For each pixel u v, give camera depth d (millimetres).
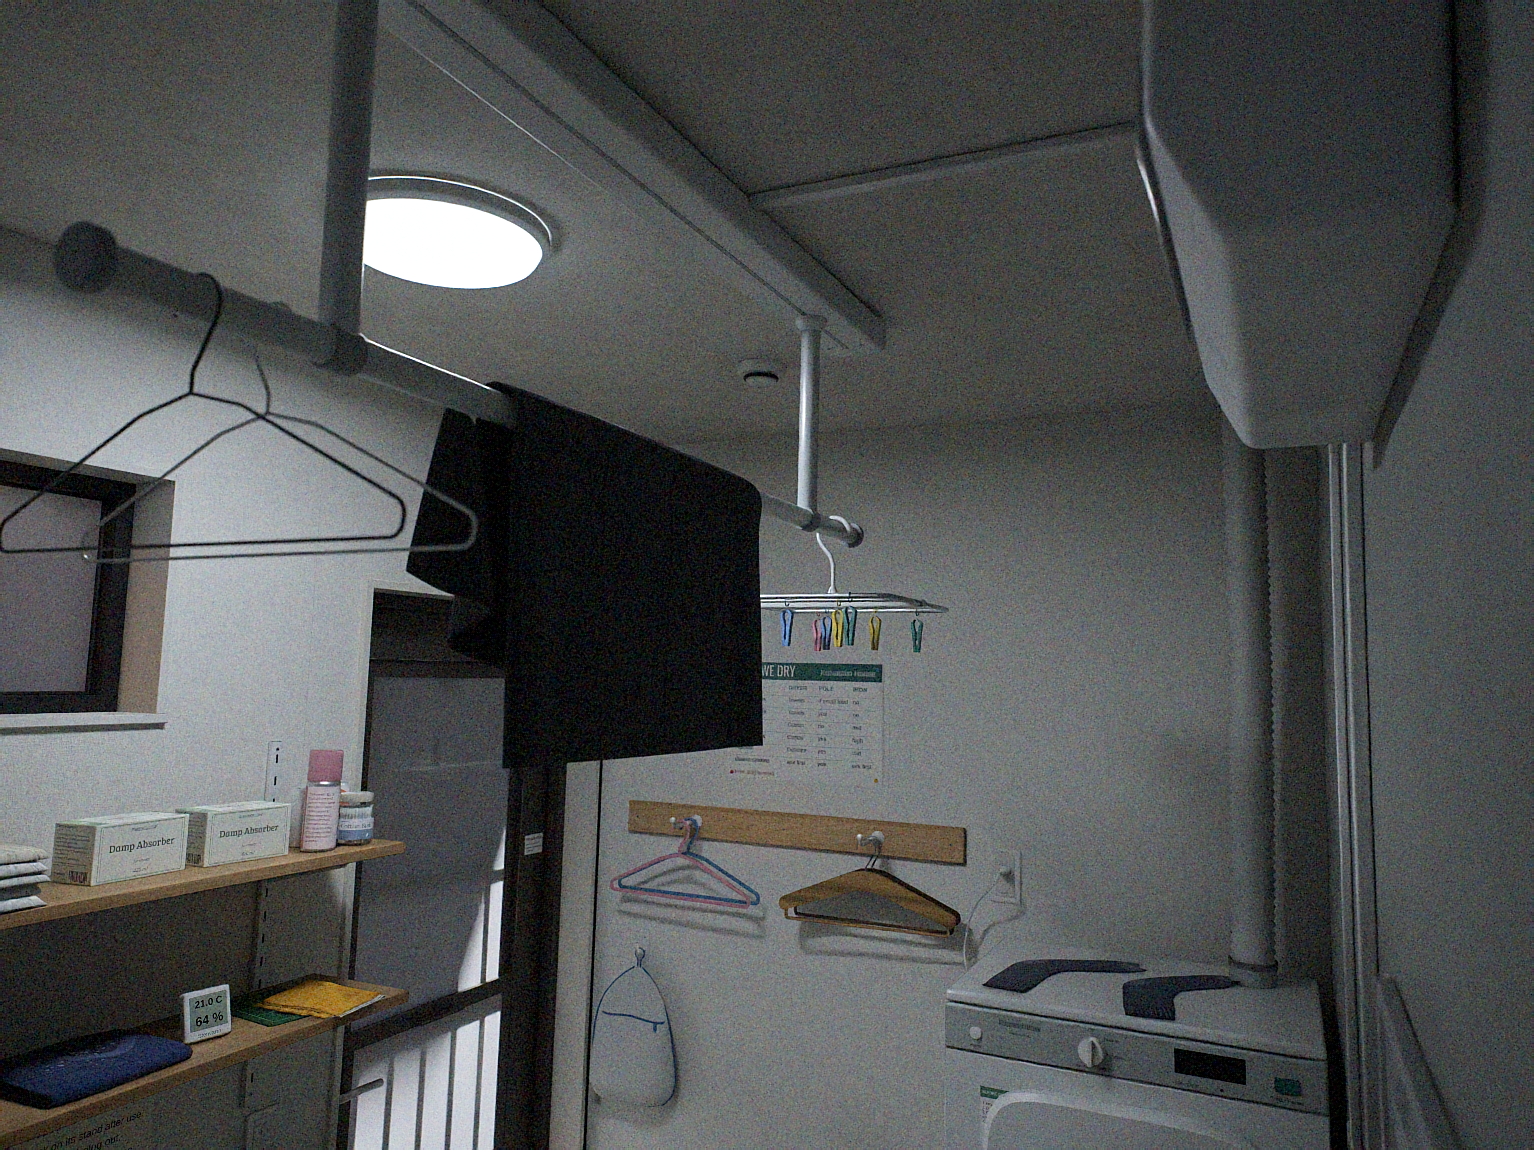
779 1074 2651
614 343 2063
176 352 1838
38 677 1750
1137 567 2413
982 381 2260
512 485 1007
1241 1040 1793
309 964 2063
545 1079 2844
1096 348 2022
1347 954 1385
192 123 1272
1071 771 2429
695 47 1087
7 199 1500
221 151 1338
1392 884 874
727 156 1311
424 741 2545
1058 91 1152
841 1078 2584
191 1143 1841
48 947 1635
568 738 1075
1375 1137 1016
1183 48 549
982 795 2508
